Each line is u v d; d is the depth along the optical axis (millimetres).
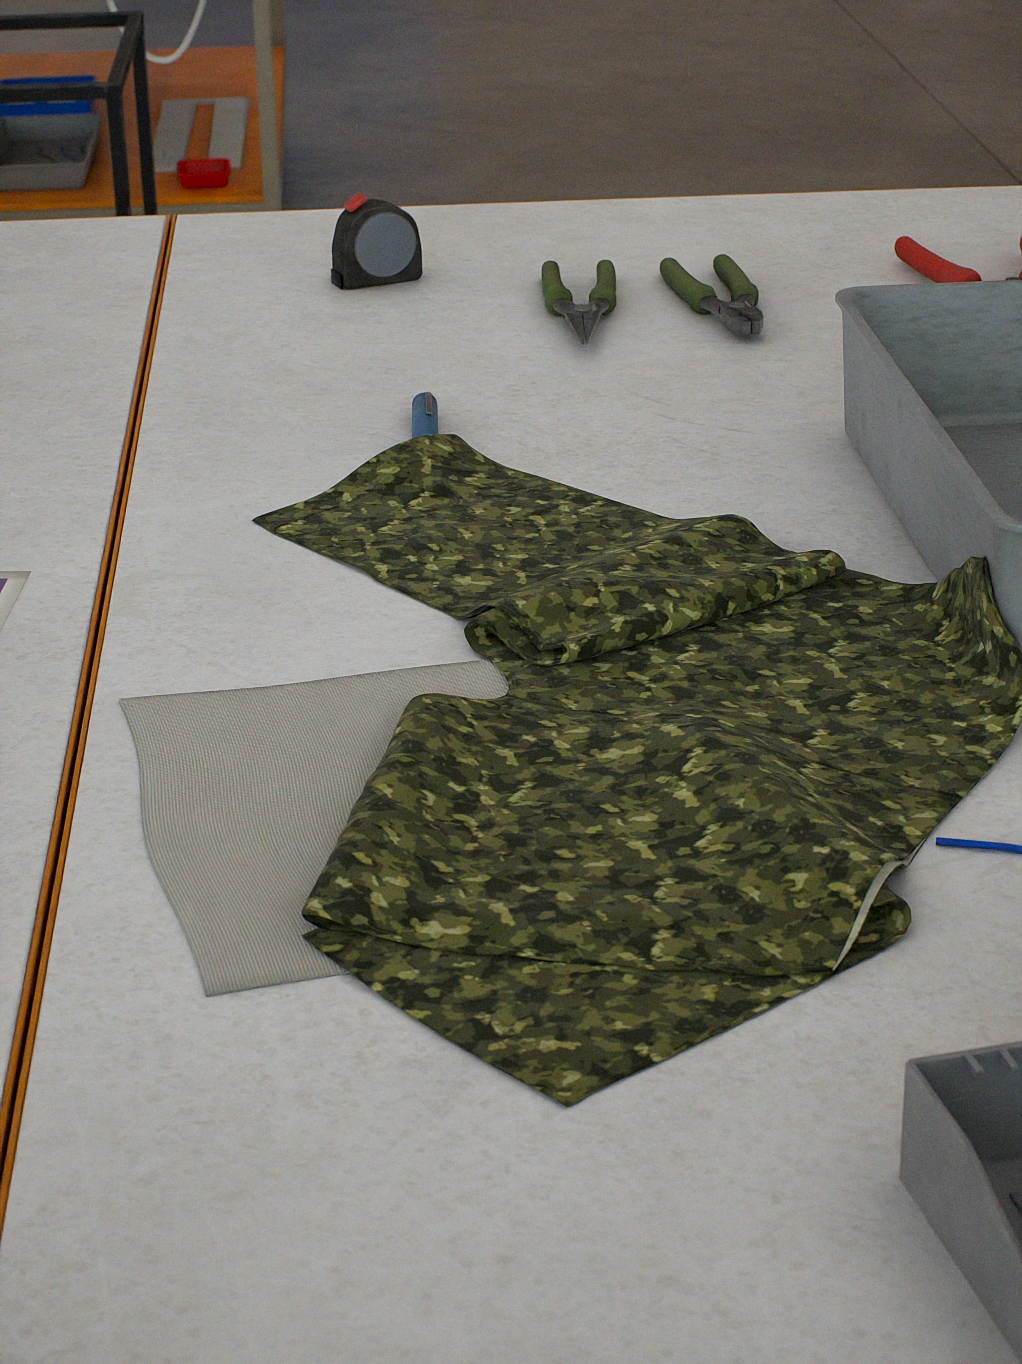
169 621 1364
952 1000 1015
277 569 1426
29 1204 904
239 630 1352
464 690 1277
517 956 1044
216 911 1084
